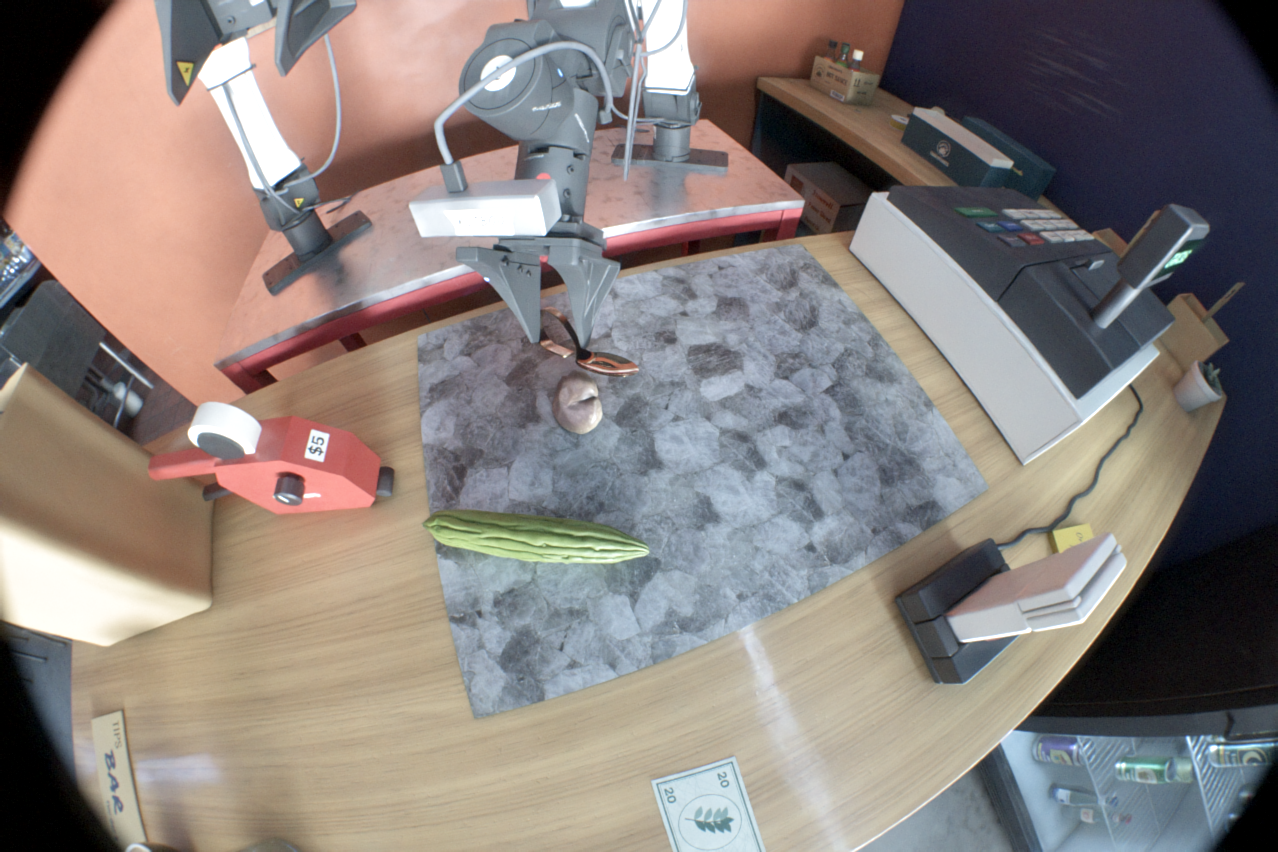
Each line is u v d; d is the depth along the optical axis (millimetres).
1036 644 290
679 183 598
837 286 520
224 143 628
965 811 800
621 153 634
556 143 253
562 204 271
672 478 371
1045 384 339
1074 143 709
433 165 1015
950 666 254
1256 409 437
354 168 901
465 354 436
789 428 403
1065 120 699
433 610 301
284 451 253
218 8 99
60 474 132
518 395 410
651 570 328
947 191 466
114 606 179
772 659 296
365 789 214
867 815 225
